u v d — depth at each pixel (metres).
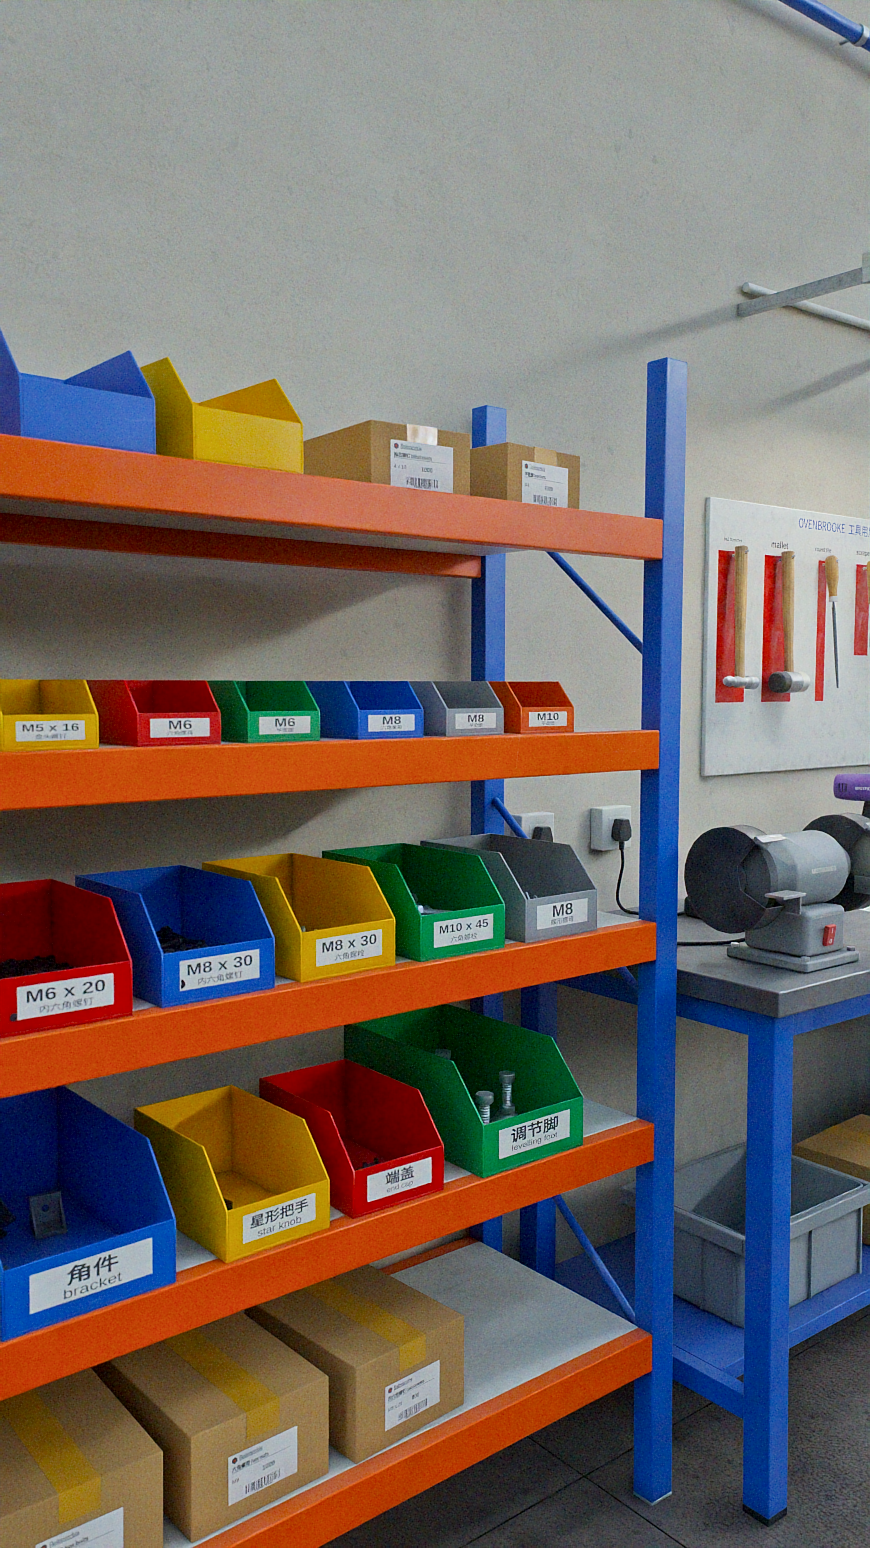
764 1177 1.933
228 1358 1.675
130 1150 1.520
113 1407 1.567
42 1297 1.344
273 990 1.505
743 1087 2.881
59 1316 1.358
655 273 2.526
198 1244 1.542
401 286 2.130
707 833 2.000
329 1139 1.646
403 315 2.136
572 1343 1.960
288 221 1.984
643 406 2.529
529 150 2.293
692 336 2.609
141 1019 1.391
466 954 1.705
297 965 1.546
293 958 1.552
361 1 2.047
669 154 2.529
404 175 2.120
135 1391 1.616
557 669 2.421
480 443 2.204
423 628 2.205
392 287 2.118
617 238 2.451
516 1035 1.968
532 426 2.340
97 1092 1.868
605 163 2.418
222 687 1.517
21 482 1.270
